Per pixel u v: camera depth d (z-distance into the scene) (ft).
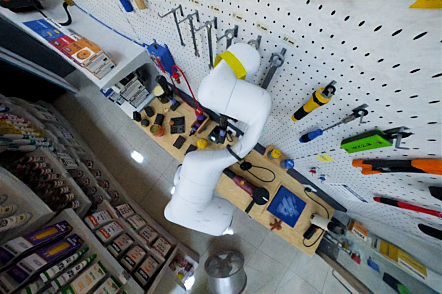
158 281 2.760
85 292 2.012
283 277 4.550
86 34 2.499
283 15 0.669
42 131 4.399
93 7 2.134
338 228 1.918
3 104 4.642
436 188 0.871
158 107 3.339
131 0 1.332
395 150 0.851
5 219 2.229
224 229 0.756
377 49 0.541
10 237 2.297
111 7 1.732
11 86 5.569
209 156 0.711
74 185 3.366
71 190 3.281
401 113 0.668
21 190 2.562
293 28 0.698
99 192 4.080
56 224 2.464
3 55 4.893
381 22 0.489
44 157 3.536
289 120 1.534
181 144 2.999
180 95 3.192
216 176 0.733
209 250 4.861
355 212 2.259
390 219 1.657
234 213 5.321
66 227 2.505
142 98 3.298
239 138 3.018
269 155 2.274
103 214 3.414
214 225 0.736
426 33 0.474
